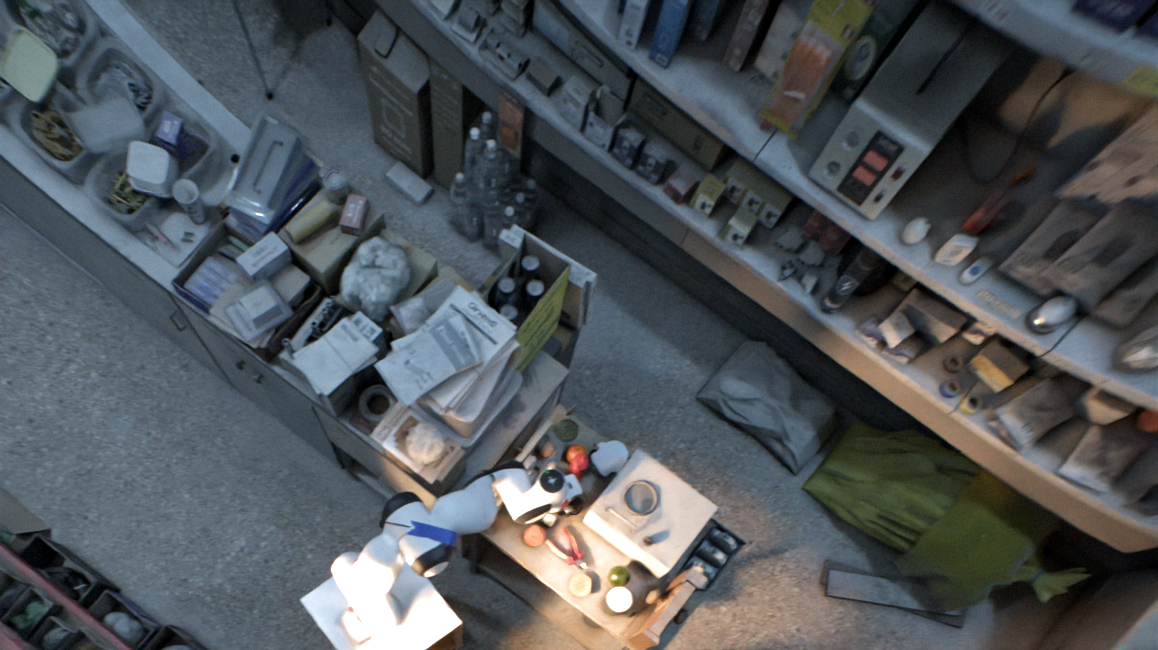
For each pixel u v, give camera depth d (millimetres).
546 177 3224
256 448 3115
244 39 3314
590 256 3269
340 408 2287
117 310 3161
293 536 3079
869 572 3134
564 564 2330
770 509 3168
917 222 2006
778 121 1858
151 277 2342
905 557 2892
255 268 2182
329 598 2322
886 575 3154
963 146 2087
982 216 2018
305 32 3331
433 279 2347
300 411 2608
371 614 1937
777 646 3102
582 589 2303
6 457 3072
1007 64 2030
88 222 2350
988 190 2076
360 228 2210
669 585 2292
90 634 2550
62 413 3102
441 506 1695
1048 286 2032
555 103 2442
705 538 2335
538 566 2326
